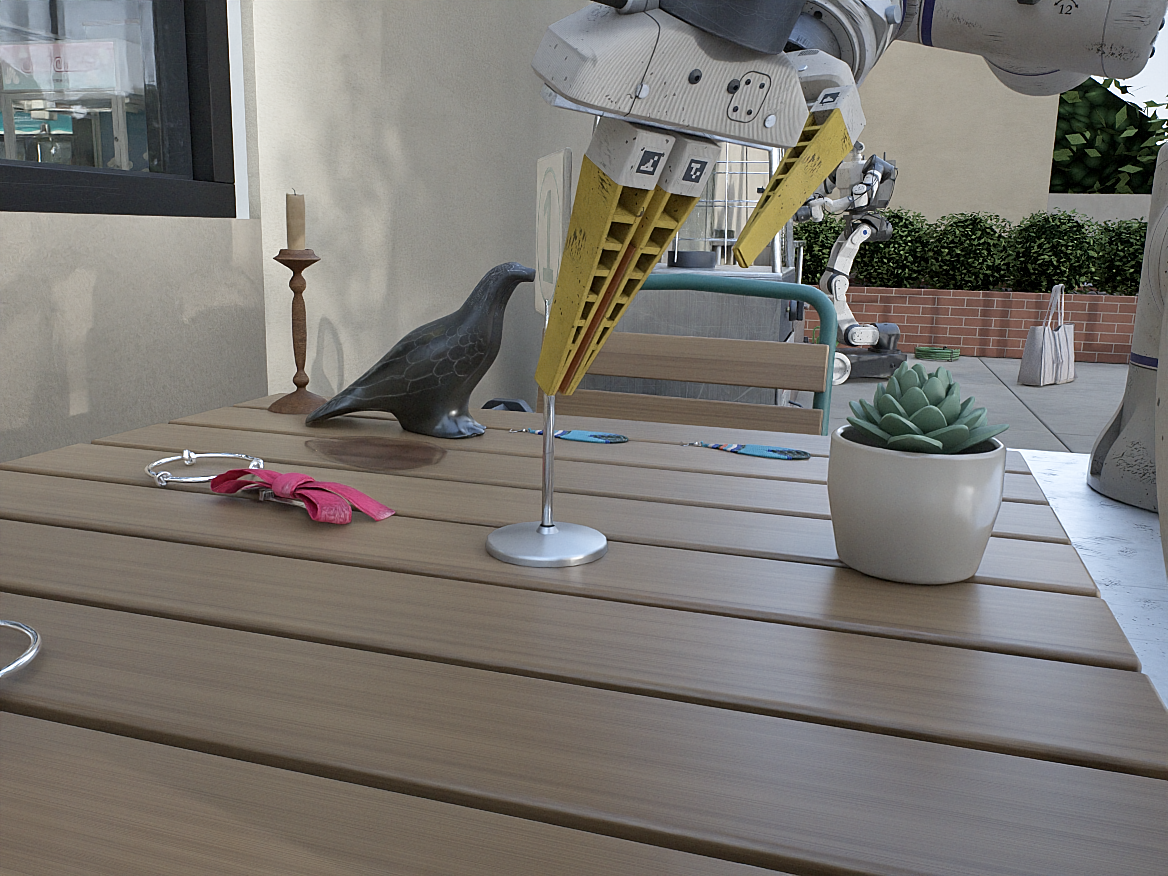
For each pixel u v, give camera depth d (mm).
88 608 427
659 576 483
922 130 9358
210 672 369
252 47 1411
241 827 275
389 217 1853
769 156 2171
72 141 10955
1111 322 7473
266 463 693
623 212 410
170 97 1395
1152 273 678
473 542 529
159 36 1382
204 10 1366
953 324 7773
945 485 458
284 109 1494
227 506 586
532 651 394
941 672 383
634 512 592
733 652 397
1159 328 772
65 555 494
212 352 1369
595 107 359
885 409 483
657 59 358
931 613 443
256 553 516
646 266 437
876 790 300
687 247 5116
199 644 393
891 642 410
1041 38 638
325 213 1630
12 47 5908
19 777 297
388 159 1832
